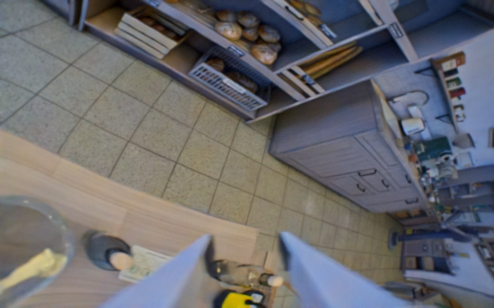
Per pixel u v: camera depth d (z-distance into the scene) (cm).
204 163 145.7
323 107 170.3
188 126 146.3
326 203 224.1
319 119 165.9
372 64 116.9
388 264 322.1
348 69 130.5
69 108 97.8
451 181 239.5
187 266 8.1
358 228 260.8
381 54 115.3
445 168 194.5
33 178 17.6
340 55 130.3
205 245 11.4
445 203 325.5
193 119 150.5
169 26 133.9
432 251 343.2
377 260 288.1
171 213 27.2
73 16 99.0
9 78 80.2
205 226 29.7
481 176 214.9
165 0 90.3
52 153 19.7
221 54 155.5
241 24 121.2
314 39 100.7
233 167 160.1
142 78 133.0
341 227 232.3
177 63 140.8
